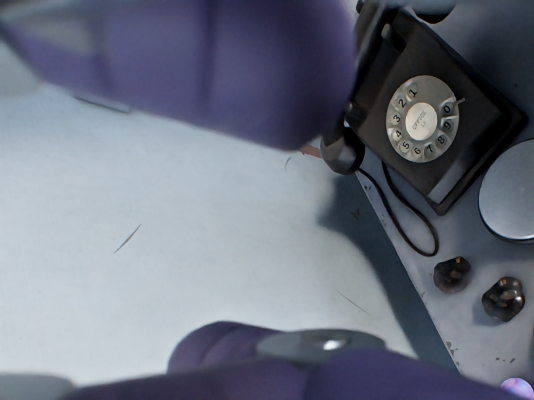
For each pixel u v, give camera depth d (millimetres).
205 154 451
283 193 525
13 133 299
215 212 412
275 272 430
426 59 283
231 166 474
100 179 332
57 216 289
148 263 323
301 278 457
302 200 551
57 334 249
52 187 298
